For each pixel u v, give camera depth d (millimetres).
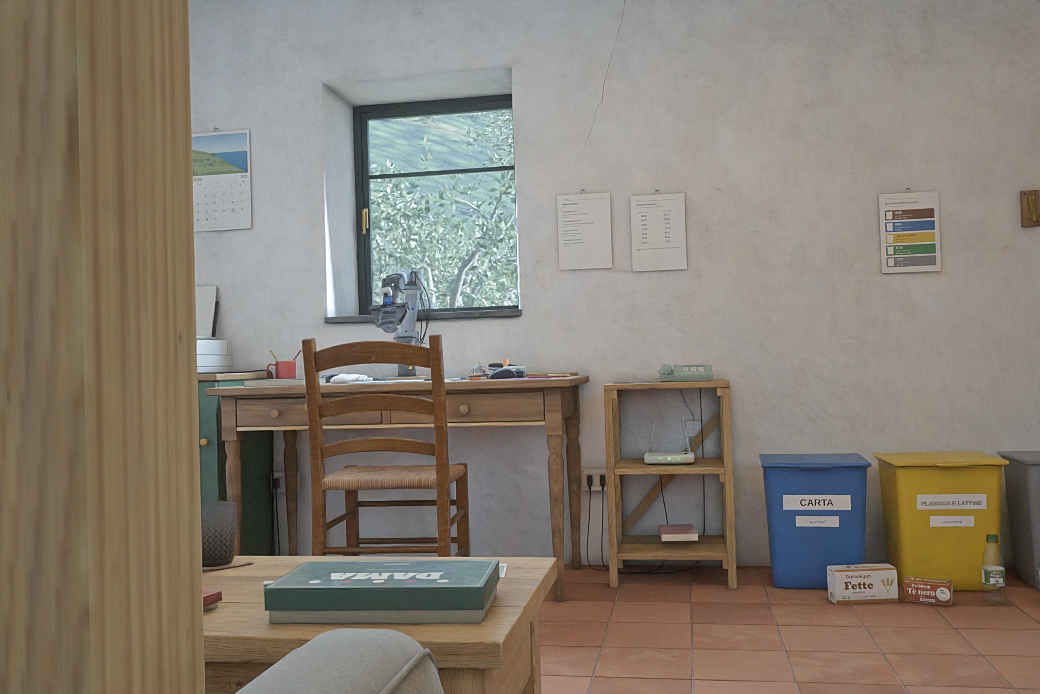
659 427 3647
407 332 3663
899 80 3509
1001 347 3439
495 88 4053
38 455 164
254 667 1247
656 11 3670
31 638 164
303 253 3909
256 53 3958
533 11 3754
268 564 1658
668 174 3655
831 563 3178
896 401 3498
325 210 3906
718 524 3603
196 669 195
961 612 2861
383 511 3837
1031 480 3075
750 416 3588
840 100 3546
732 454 3598
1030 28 3434
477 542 3767
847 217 3536
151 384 182
